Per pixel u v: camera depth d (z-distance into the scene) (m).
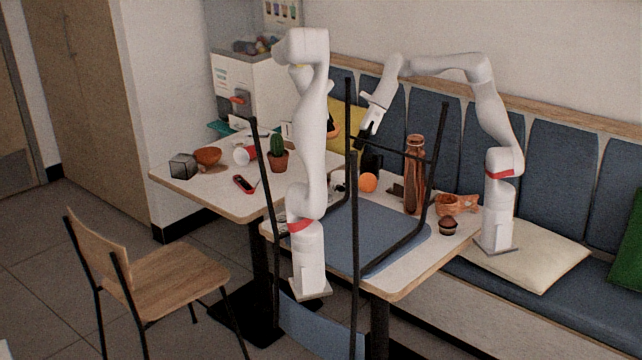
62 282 3.218
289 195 1.730
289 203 1.732
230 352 2.734
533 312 2.299
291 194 1.728
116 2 2.914
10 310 3.034
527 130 2.536
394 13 2.849
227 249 3.431
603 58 2.286
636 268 2.209
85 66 3.442
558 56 2.400
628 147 2.278
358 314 2.924
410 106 2.891
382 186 2.437
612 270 2.292
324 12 3.135
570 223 2.518
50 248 3.502
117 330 2.883
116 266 2.073
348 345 2.007
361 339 1.965
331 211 2.263
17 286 3.201
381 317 2.385
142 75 3.091
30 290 3.170
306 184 1.743
